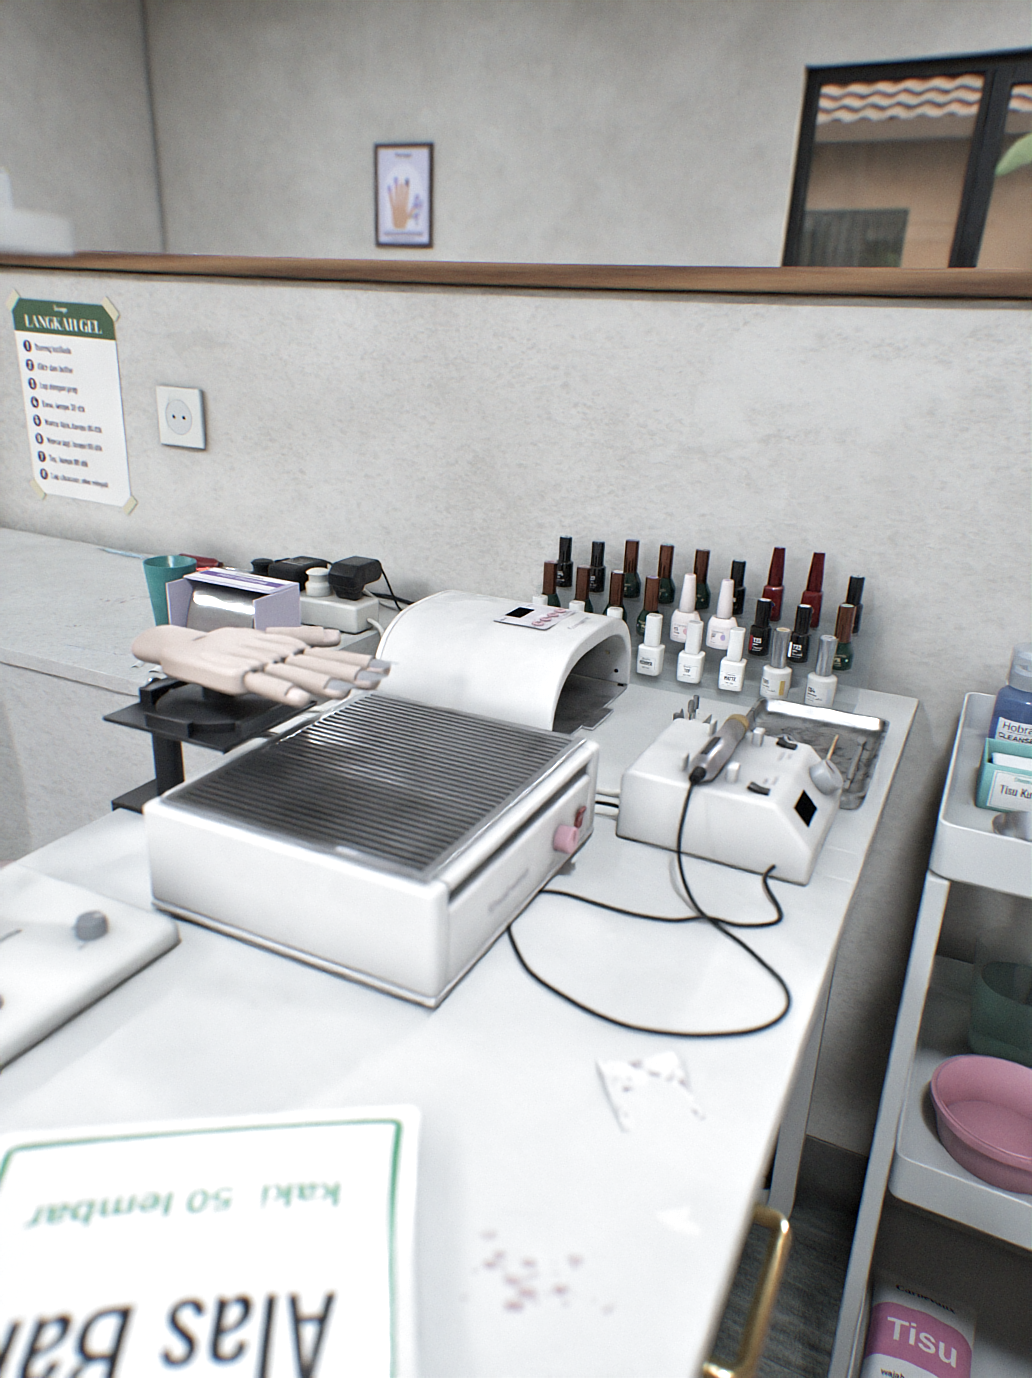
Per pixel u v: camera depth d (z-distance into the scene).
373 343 1.322
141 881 0.714
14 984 0.571
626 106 4.471
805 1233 1.368
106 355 1.529
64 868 0.727
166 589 1.214
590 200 4.658
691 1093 0.540
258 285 1.374
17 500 1.714
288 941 0.624
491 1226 0.458
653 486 1.212
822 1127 1.381
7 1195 0.441
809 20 4.078
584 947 0.660
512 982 0.623
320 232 5.322
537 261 4.853
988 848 0.794
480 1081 0.542
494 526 1.324
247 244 5.542
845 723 1.029
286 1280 0.399
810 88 4.209
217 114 5.384
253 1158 0.459
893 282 1.023
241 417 1.454
